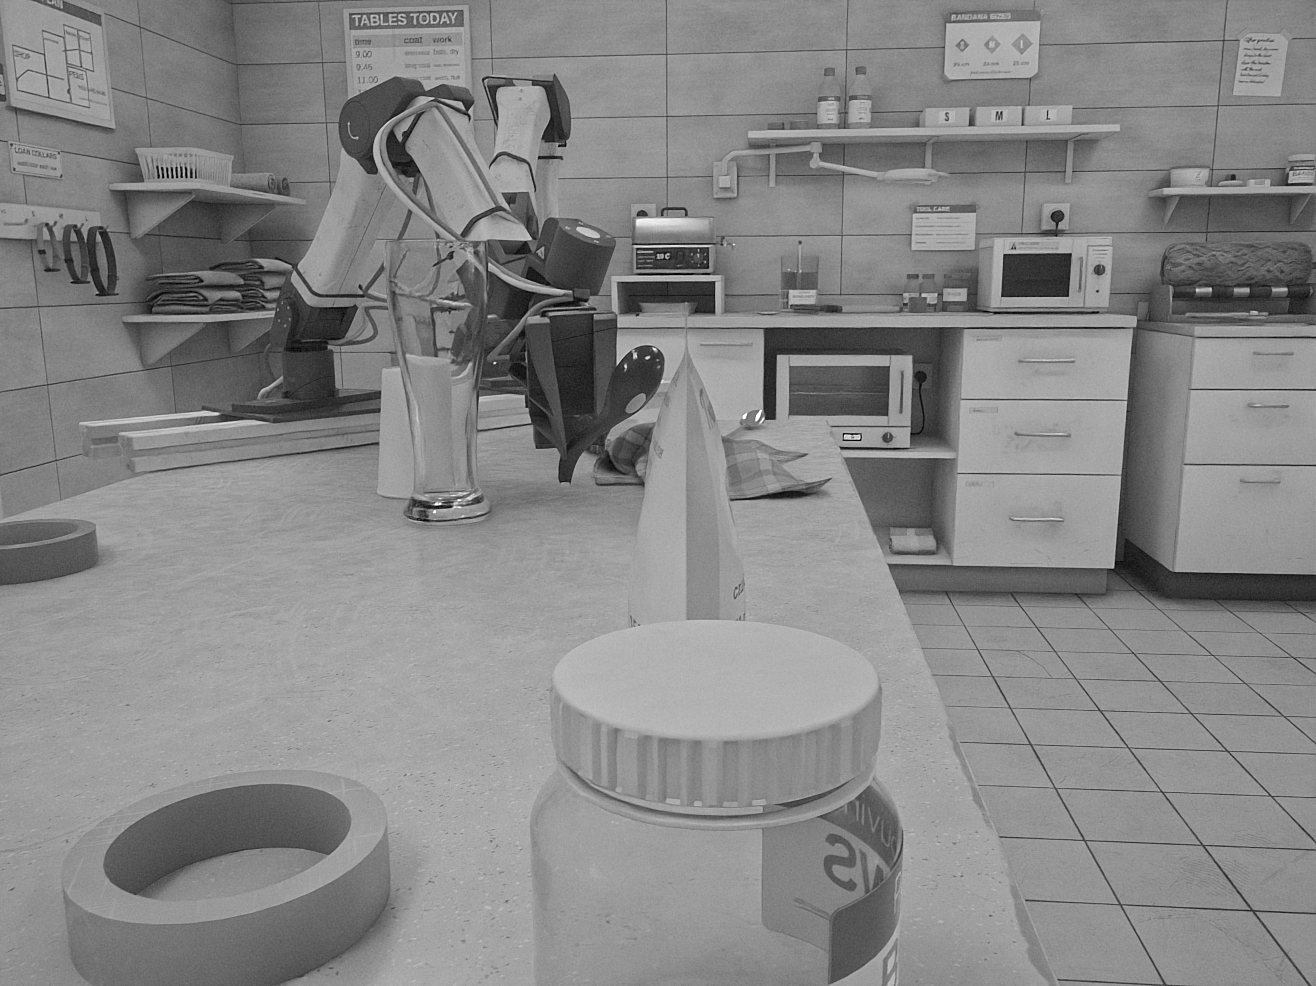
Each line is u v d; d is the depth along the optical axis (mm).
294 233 3898
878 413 3702
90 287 2998
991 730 2436
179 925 306
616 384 885
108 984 314
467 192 1093
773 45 3626
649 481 536
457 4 3695
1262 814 2052
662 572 525
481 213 1082
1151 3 3495
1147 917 1726
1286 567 3295
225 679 562
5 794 438
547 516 940
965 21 3548
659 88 3686
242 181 3527
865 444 3422
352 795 381
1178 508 3306
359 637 626
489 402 1469
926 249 3697
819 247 3737
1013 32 3541
